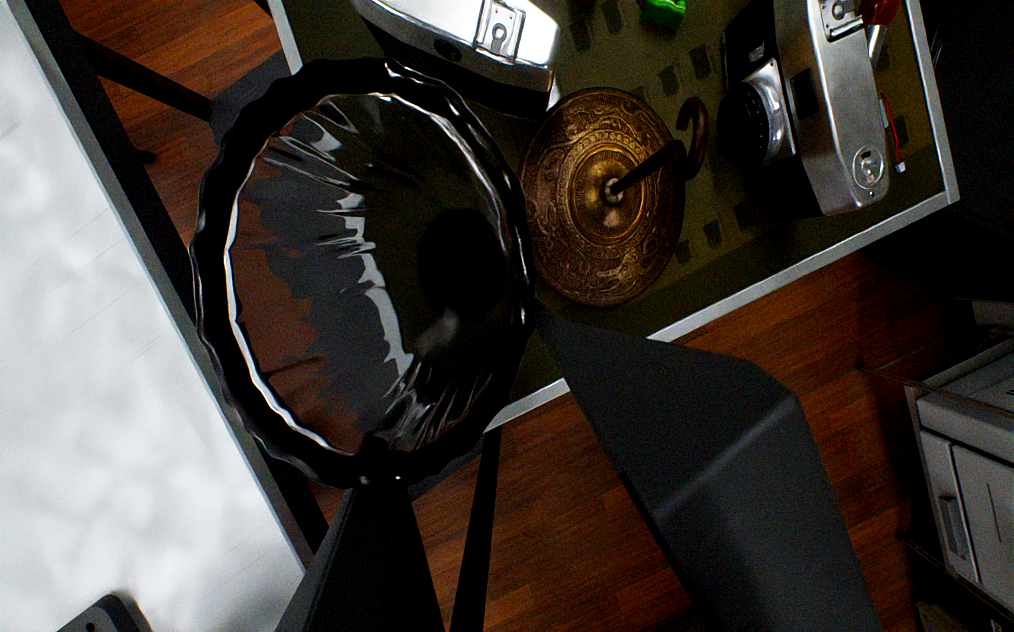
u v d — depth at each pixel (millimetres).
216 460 280
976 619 1135
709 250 298
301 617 77
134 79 753
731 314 1244
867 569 1325
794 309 1251
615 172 240
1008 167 810
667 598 1306
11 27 255
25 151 261
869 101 210
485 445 964
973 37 788
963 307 1233
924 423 1079
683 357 59
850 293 1254
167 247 296
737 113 251
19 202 263
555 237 255
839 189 220
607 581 1294
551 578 1286
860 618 56
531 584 1285
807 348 1262
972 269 1083
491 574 1277
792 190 253
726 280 300
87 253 267
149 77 781
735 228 298
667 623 1313
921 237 1016
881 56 292
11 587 281
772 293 1244
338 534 91
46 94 259
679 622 1298
